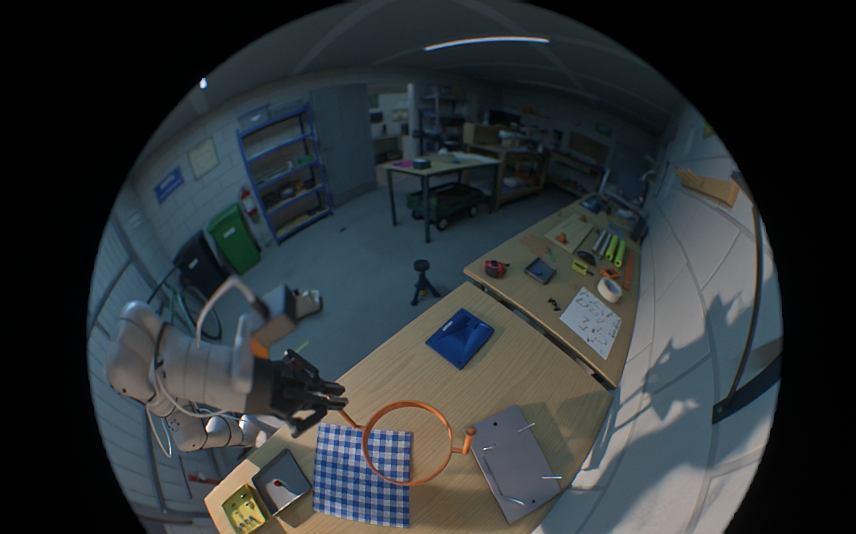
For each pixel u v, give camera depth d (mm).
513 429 443
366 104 1738
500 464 402
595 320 625
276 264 2030
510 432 440
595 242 931
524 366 540
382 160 4295
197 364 122
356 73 1205
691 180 223
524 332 596
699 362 174
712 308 164
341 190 2612
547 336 1493
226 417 390
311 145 1835
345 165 2353
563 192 3539
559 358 550
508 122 3004
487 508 358
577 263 788
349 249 2066
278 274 1921
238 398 159
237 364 138
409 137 2958
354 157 2360
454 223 2322
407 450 432
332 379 1313
